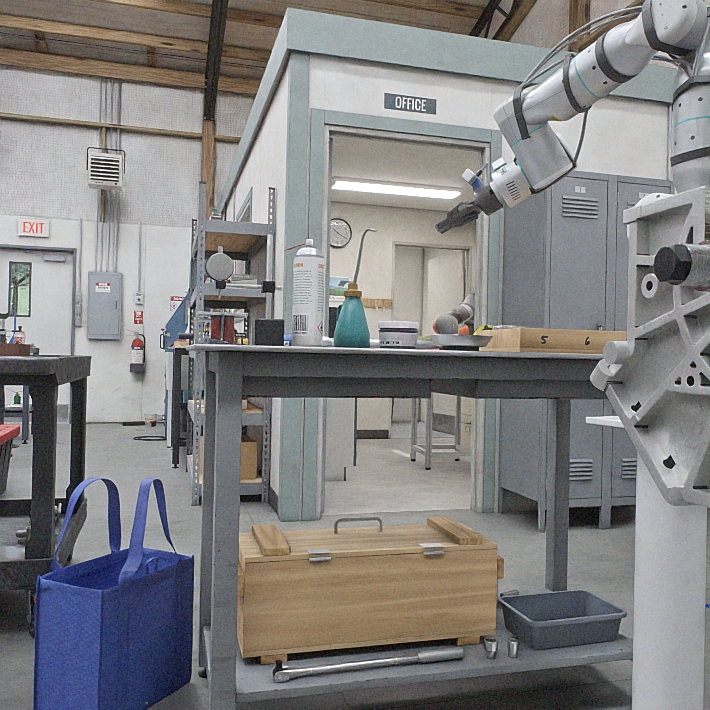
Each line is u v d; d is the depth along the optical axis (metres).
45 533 2.079
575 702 1.770
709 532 3.587
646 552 1.300
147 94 8.540
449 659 1.626
